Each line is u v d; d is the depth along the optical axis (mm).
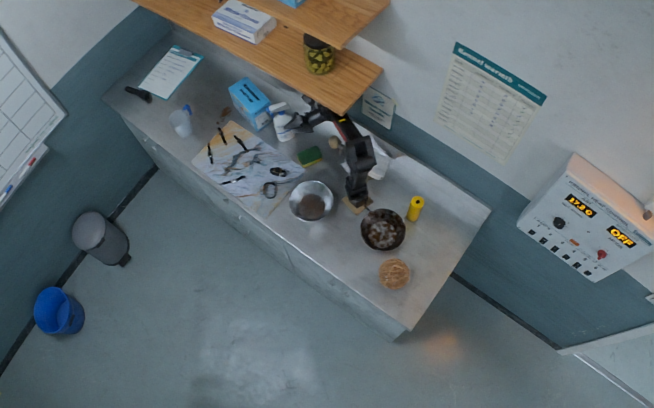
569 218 1314
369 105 1754
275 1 1205
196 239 2795
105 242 2486
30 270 2330
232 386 2460
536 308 2217
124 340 2561
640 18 716
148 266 2736
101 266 2741
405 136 1771
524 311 2354
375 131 1887
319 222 1852
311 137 1999
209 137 2017
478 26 1073
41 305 2443
